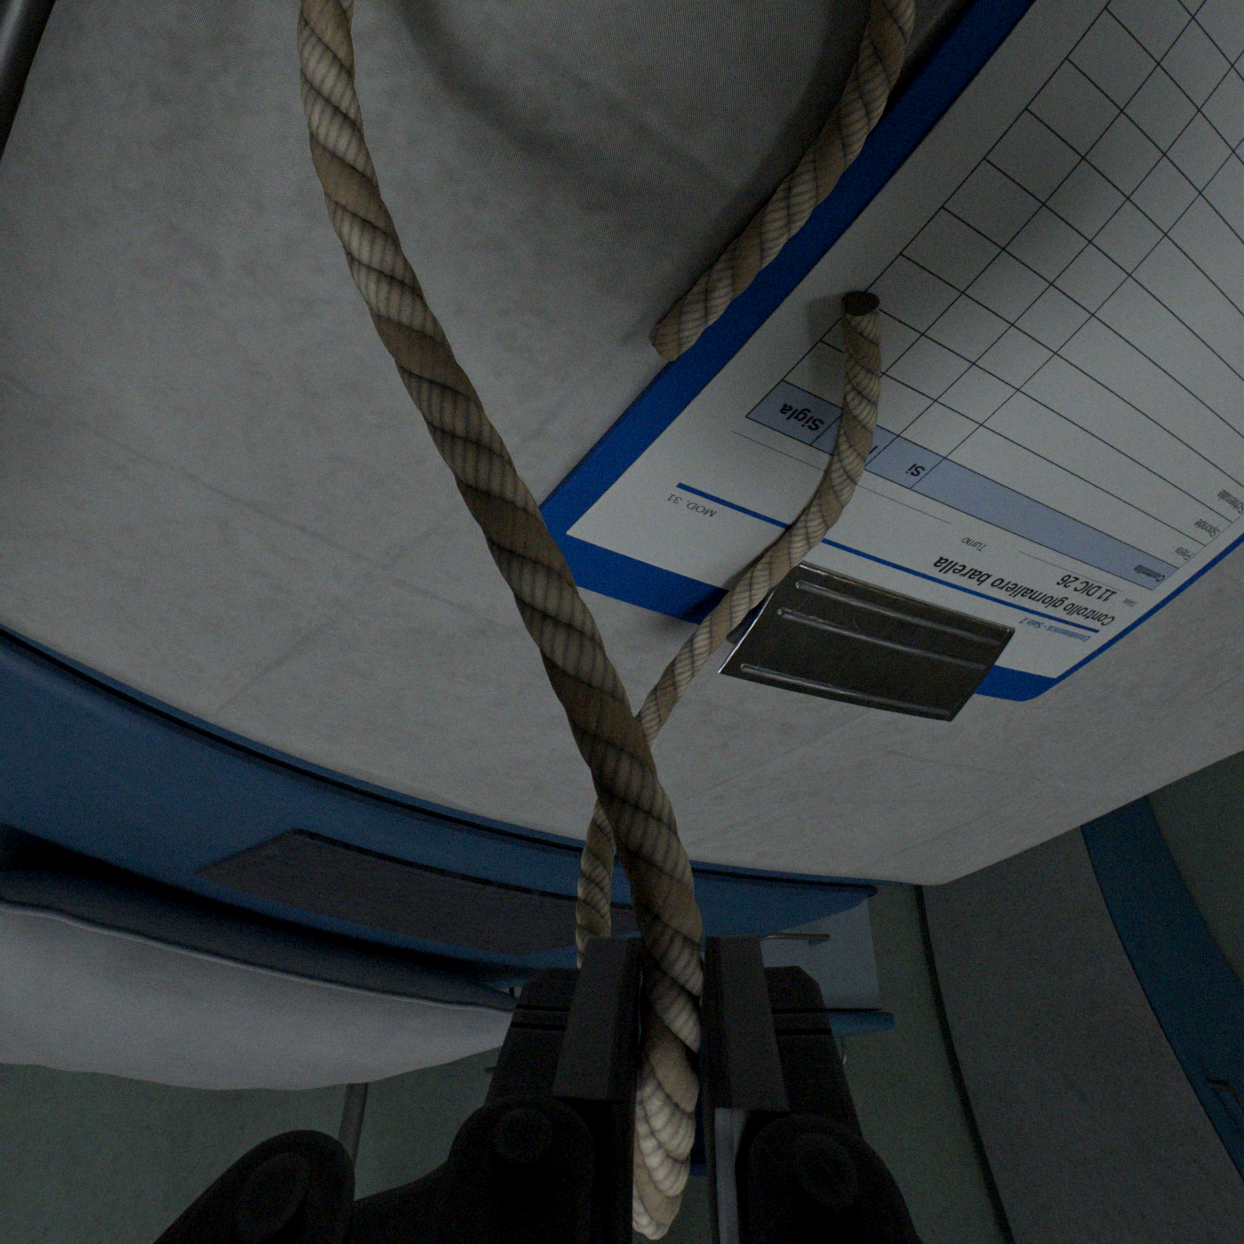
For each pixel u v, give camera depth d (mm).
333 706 288
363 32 148
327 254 175
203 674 281
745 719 288
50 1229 725
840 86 154
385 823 377
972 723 303
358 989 523
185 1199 774
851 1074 1323
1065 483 210
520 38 150
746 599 218
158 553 238
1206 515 224
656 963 83
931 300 176
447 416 111
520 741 298
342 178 117
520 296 181
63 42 149
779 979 81
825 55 151
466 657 262
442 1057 543
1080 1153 1266
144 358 191
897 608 235
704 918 489
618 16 148
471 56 152
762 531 218
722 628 219
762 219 164
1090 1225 1235
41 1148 742
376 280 116
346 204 117
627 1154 61
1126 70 145
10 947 428
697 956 83
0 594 260
